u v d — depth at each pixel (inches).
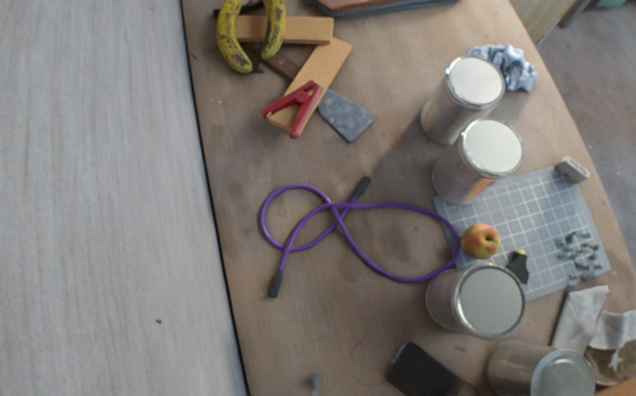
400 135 25.03
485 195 23.75
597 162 58.92
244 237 22.94
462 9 28.35
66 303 7.17
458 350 21.15
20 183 6.51
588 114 61.59
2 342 5.06
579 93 62.82
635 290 22.09
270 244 22.84
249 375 20.69
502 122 19.52
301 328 21.46
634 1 71.64
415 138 24.98
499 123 19.51
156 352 10.84
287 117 23.53
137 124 13.86
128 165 12.15
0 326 5.13
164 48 20.96
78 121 9.32
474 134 19.28
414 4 28.00
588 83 63.53
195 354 14.25
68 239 7.81
